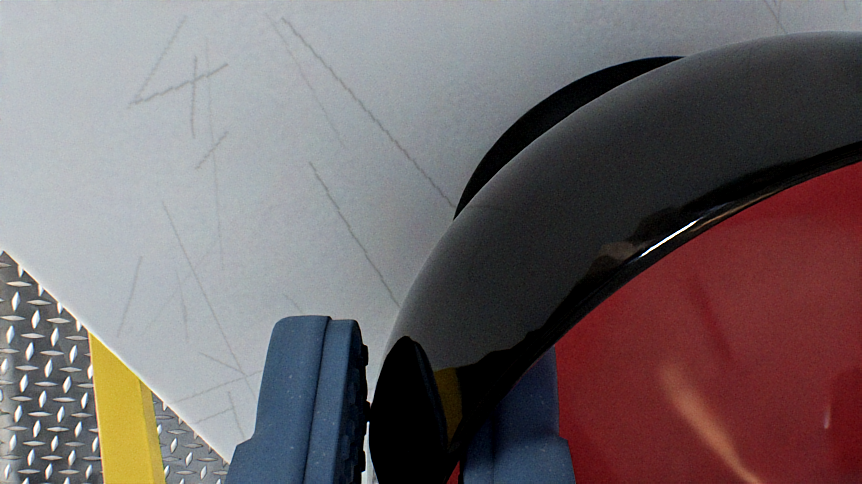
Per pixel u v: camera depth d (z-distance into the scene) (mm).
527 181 137
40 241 174
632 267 119
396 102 177
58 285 179
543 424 134
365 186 185
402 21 170
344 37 169
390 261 195
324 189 183
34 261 175
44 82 159
